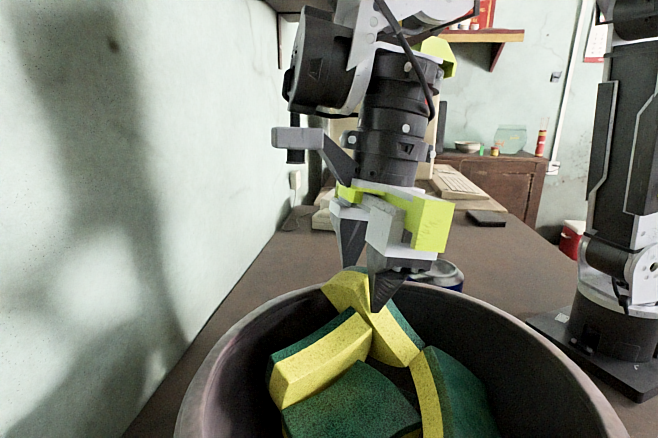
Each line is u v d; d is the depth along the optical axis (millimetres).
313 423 250
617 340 409
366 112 273
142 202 353
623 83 350
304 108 263
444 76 283
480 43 2418
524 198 2312
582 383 230
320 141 260
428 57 263
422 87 248
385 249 232
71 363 274
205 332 480
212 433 225
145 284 363
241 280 622
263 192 757
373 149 265
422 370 281
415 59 237
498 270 670
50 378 256
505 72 2456
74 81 267
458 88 2518
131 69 329
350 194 278
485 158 2257
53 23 247
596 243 415
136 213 344
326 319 354
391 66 253
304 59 232
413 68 245
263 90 728
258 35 683
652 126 330
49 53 245
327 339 277
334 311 357
